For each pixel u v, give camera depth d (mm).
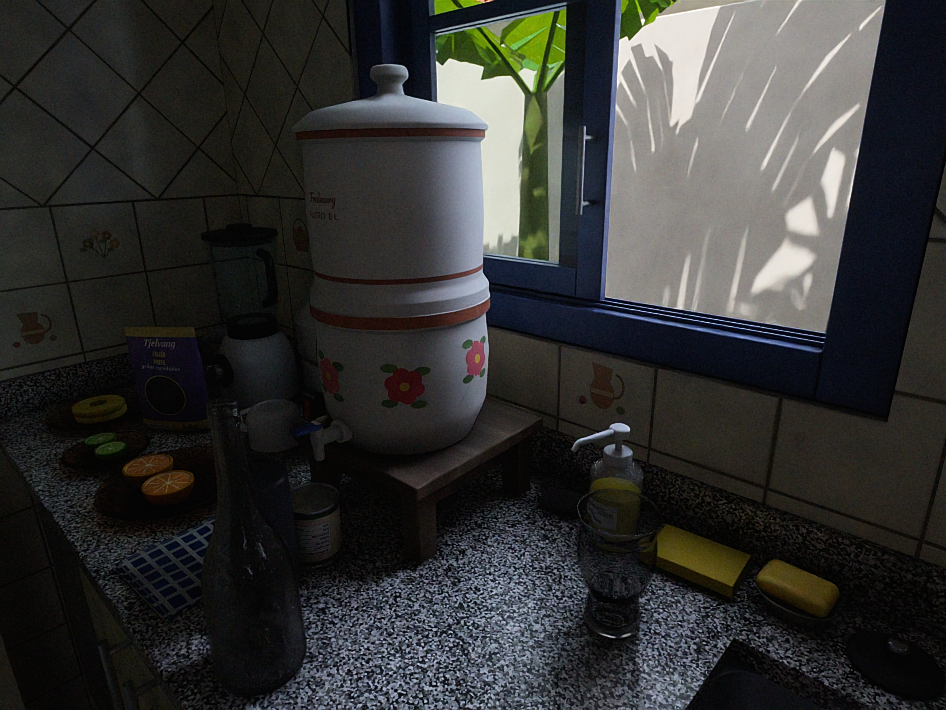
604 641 653
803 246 3093
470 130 697
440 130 665
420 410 756
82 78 1248
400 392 741
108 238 1343
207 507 917
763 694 646
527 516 880
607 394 896
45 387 1298
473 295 754
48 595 1405
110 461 1036
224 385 1259
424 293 715
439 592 730
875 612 687
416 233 690
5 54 1152
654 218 3615
